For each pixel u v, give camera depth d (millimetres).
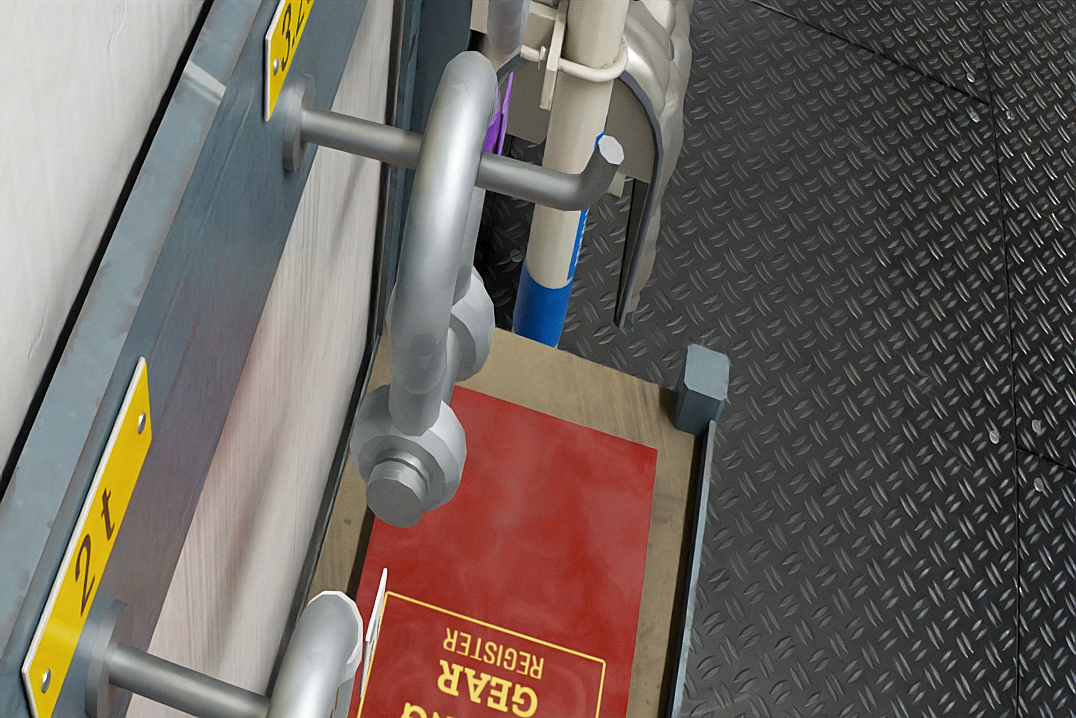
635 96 932
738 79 1629
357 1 434
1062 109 1629
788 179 1540
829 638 1225
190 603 457
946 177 1550
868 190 1534
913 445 1340
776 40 1670
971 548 1269
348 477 730
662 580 694
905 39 1685
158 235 273
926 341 1413
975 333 1419
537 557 685
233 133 310
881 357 1402
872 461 1331
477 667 653
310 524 720
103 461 258
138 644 320
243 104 313
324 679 268
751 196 1525
